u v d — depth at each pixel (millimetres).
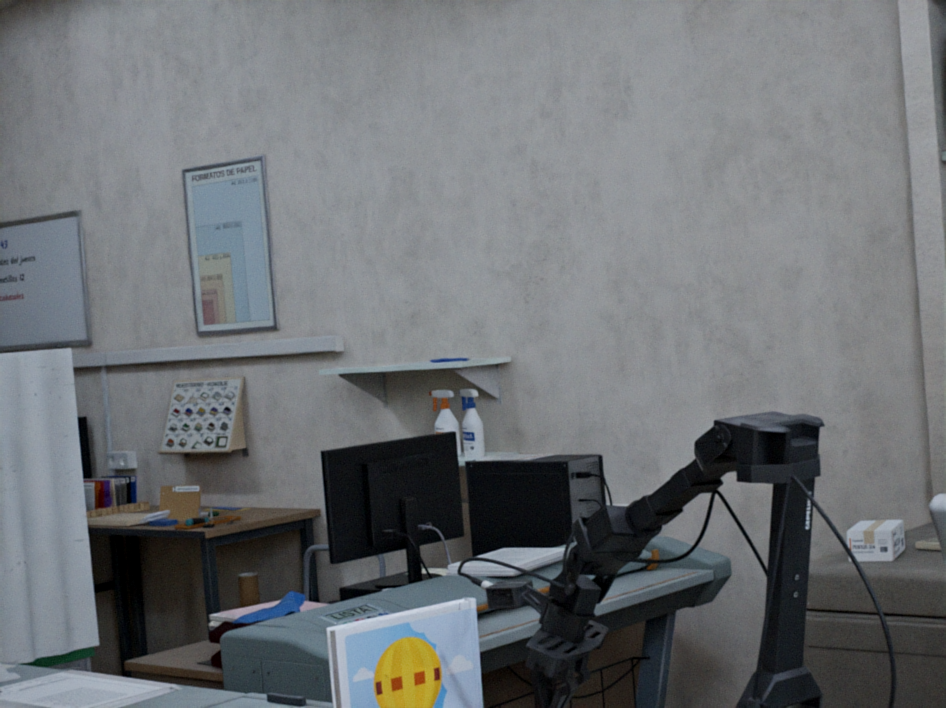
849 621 3858
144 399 7467
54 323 7831
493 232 6114
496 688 4879
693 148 5543
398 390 6475
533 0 5918
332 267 6653
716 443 1745
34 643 4600
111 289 7558
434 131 6258
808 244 5298
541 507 5467
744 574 5541
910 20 4641
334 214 6624
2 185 8031
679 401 5653
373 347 6543
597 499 5496
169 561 7440
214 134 7039
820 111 5237
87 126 7580
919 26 4625
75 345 7735
